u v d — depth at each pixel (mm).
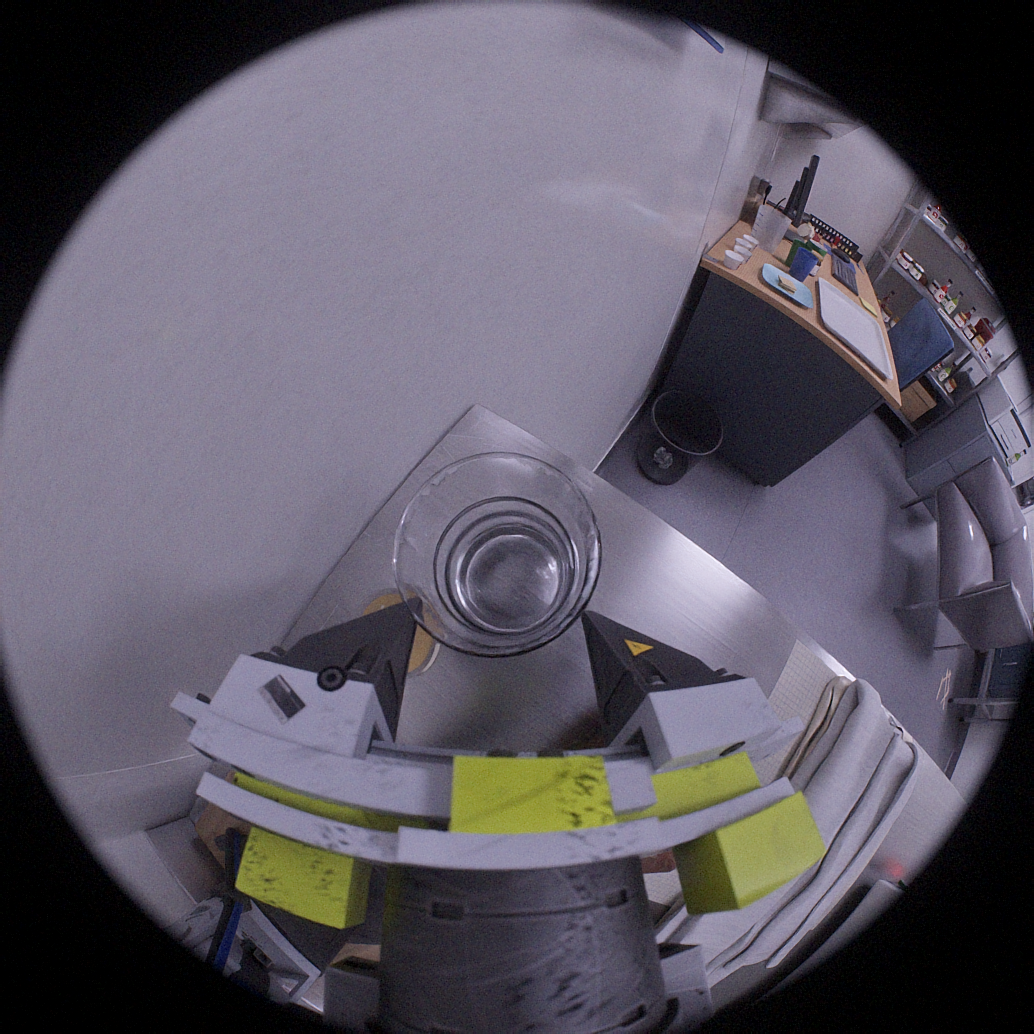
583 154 136
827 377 580
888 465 1102
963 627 484
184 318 61
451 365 211
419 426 226
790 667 175
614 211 216
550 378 360
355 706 63
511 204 141
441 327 178
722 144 235
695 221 393
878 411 1213
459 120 74
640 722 77
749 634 188
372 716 68
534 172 129
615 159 157
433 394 216
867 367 459
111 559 70
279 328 99
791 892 89
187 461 93
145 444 71
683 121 149
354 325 130
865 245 644
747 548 1069
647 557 211
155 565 95
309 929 77
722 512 1120
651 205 252
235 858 95
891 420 1188
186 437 88
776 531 1076
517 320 235
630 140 145
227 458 112
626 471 1200
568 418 513
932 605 635
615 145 143
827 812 104
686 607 199
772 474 1022
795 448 851
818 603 966
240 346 89
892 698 747
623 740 84
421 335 170
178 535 103
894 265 487
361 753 58
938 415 792
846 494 1085
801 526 1069
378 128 58
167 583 105
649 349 718
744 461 1091
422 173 90
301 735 53
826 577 991
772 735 69
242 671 61
